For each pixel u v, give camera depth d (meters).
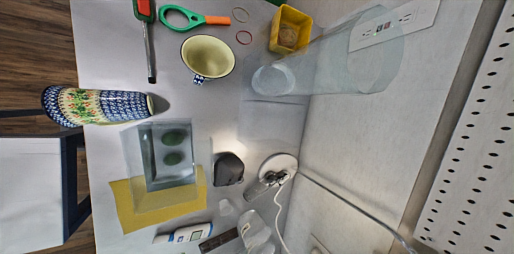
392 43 0.296
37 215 0.288
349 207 0.362
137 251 0.355
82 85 0.250
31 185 0.275
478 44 0.211
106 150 0.285
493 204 0.188
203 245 0.432
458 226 0.211
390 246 0.287
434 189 0.233
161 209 0.355
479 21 0.211
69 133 0.314
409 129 0.268
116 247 0.332
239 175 0.379
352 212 0.355
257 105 0.413
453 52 0.226
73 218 0.341
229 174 0.368
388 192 0.293
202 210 0.410
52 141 0.274
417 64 0.262
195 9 0.298
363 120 0.340
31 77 0.765
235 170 0.372
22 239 0.286
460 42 0.221
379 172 0.308
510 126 0.179
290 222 0.565
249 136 0.424
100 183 0.292
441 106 0.235
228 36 0.337
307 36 0.385
